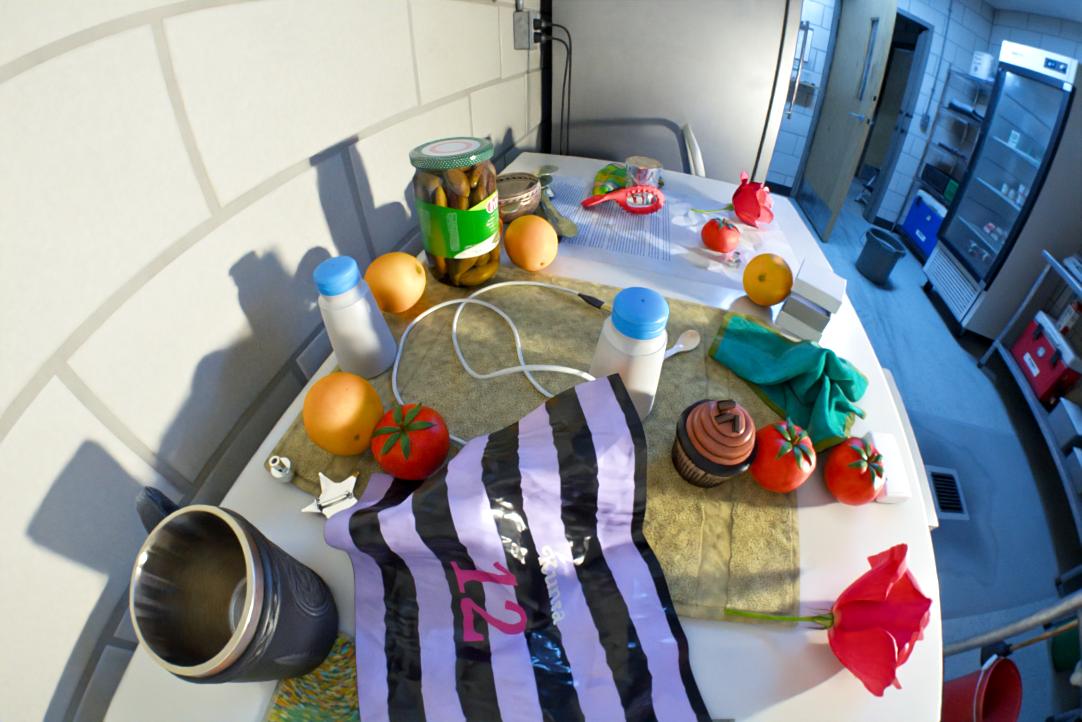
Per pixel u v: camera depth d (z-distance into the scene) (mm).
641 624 179
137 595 110
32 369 135
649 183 586
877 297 1800
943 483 897
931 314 1675
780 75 804
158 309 246
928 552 175
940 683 93
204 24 192
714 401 250
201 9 182
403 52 468
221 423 333
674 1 774
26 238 117
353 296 297
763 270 372
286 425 310
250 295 350
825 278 341
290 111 328
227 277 316
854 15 1426
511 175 571
